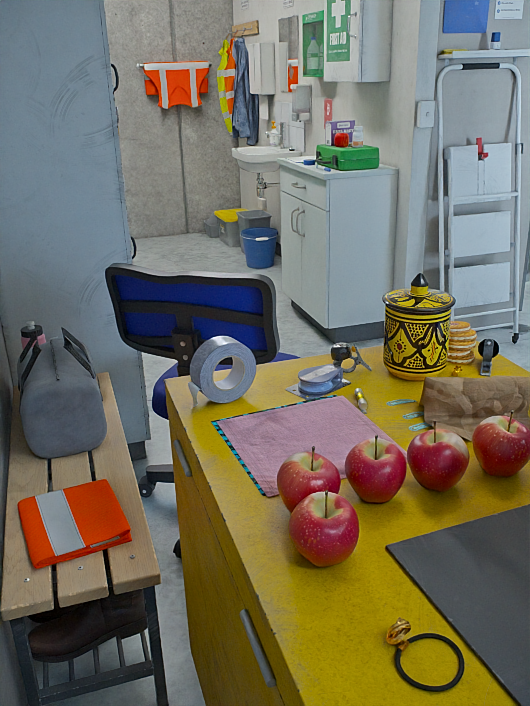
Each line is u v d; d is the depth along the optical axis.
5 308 2.238
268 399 1.098
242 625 0.802
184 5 5.490
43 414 1.727
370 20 3.180
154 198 5.978
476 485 0.859
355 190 3.330
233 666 0.910
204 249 5.627
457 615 0.652
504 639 0.623
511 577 0.698
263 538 0.774
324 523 0.694
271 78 4.865
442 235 3.286
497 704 0.566
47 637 1.552
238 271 4.988
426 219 3.391
